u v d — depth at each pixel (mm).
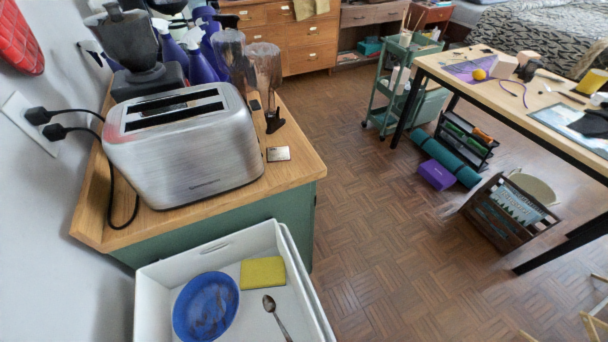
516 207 1241
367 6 2417
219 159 450
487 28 2584
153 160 394
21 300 307
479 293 1200
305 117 2243
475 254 1339
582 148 870
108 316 453
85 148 556
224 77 851
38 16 533
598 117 968
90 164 509
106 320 444
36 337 310
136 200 504
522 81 1225
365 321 1118
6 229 318
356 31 2986
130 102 441
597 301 1168
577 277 1249
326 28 2354
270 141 651
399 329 1096
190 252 498
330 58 2610
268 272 562
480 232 1433
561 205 1566
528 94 1135
